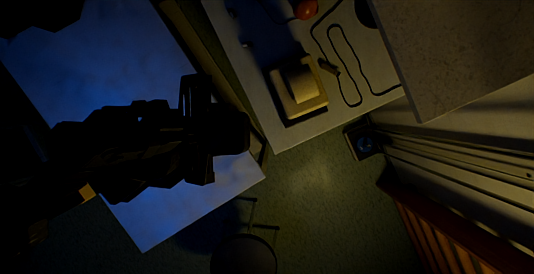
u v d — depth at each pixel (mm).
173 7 1547
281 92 711
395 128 1435
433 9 449
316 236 1853
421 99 465
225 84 1594
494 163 786
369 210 1833
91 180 594
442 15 450
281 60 827
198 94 389
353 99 861
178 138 313
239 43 842
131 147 288
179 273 1882
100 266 1875
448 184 1163
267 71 830
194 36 1564
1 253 427
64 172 302
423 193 1469
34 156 1791
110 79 820
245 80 854
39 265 1874
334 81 855
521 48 456
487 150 734
